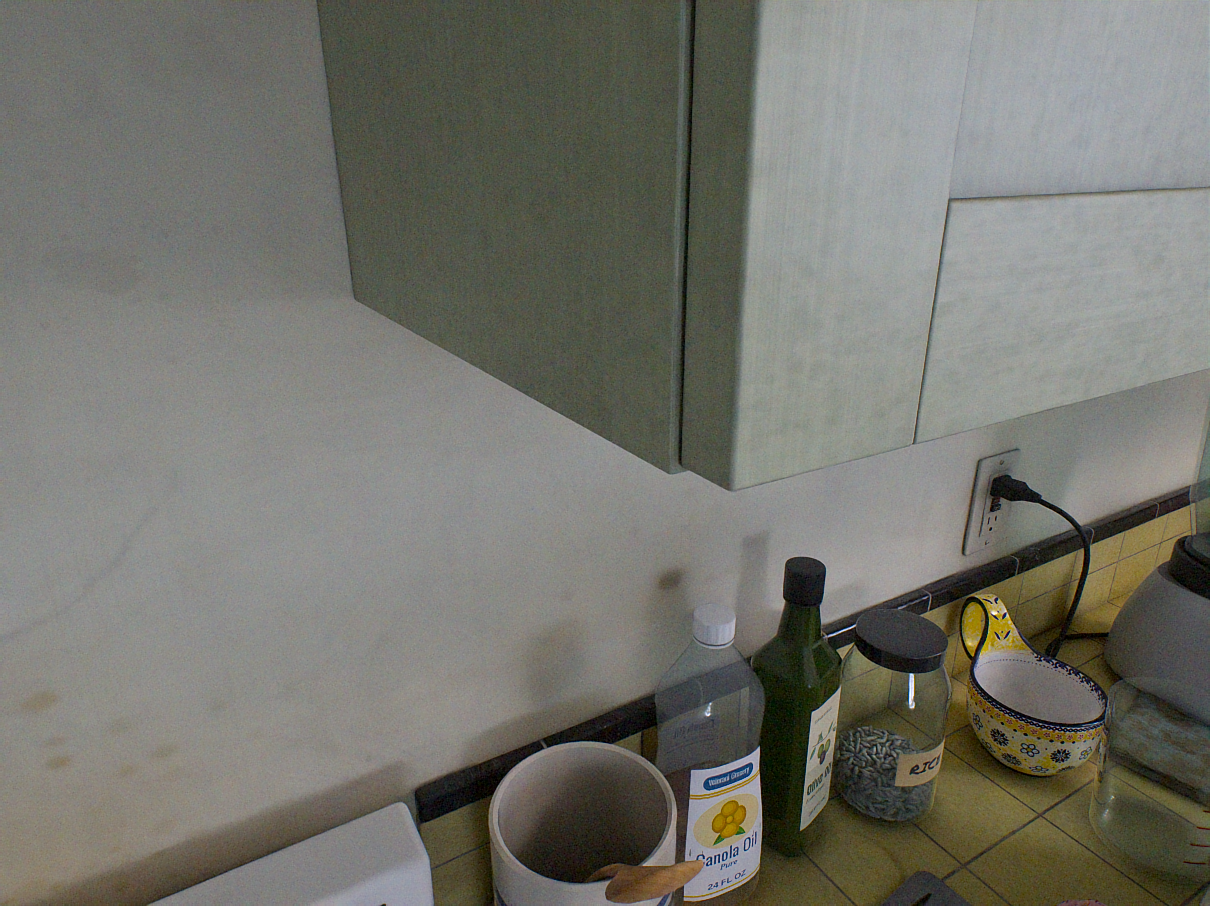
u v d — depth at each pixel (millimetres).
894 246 163
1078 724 691
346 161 390
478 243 254
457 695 557
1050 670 787
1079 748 700
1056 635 965
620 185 173
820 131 144
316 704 502
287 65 388
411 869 460
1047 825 687
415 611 518
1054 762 707
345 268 430
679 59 147
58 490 392
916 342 176
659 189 160
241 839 503
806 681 593
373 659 513
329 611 487
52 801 437
